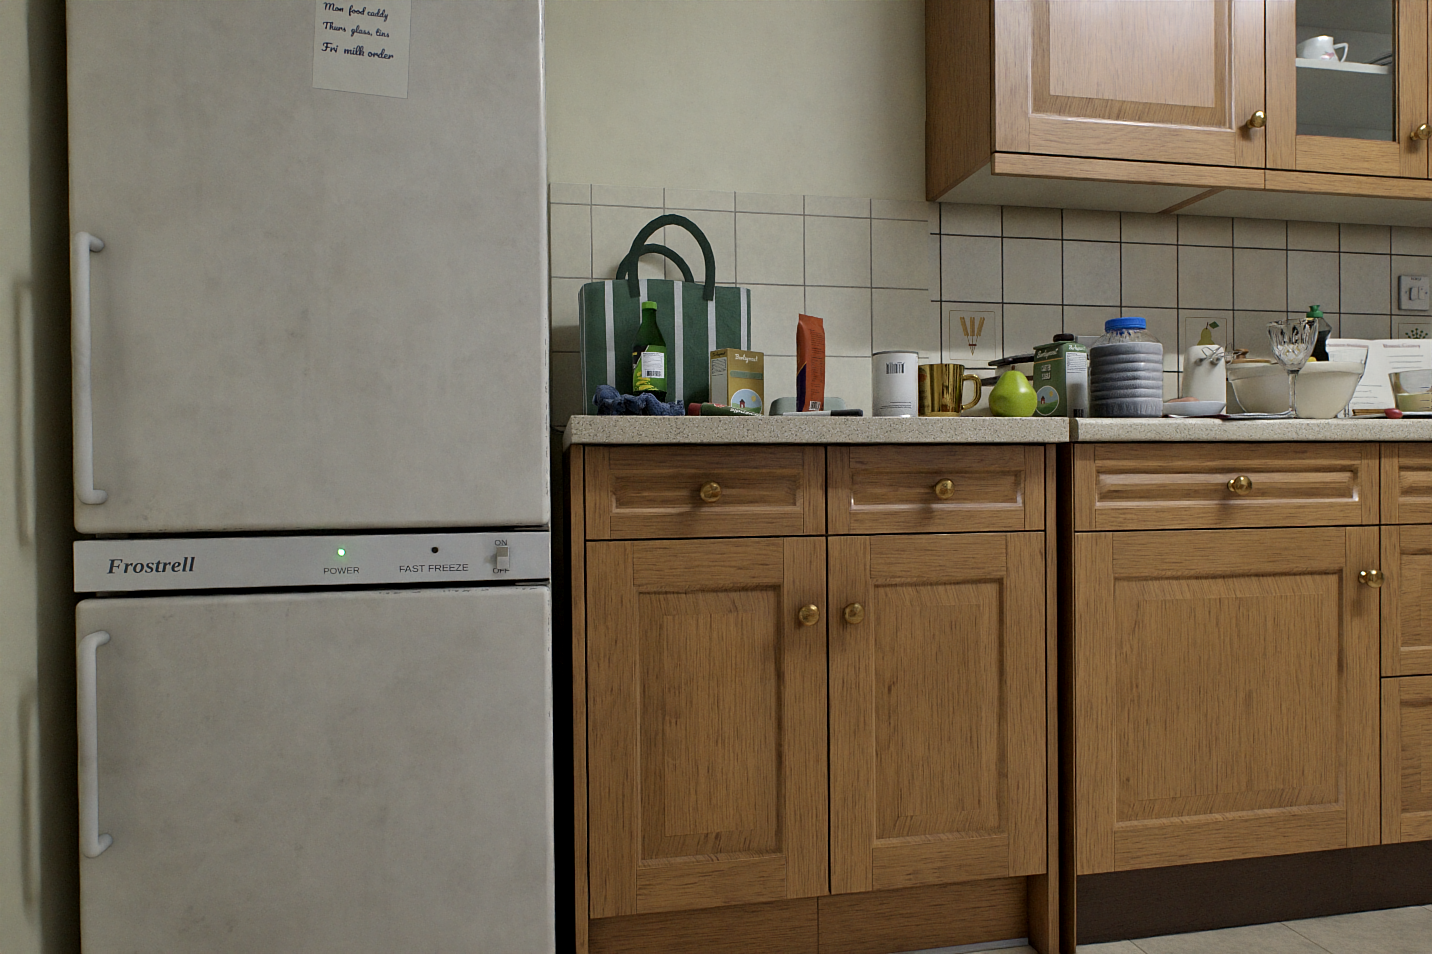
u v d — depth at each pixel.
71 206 1.150
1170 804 1.544
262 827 1.196
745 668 1.417
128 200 1.161
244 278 1.188
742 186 1.983
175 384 1.173
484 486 1.247
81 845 1.114
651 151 1.945
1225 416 1.530
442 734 1.239
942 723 1.480
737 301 1.763
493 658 1.251
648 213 1.935
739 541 1.412
